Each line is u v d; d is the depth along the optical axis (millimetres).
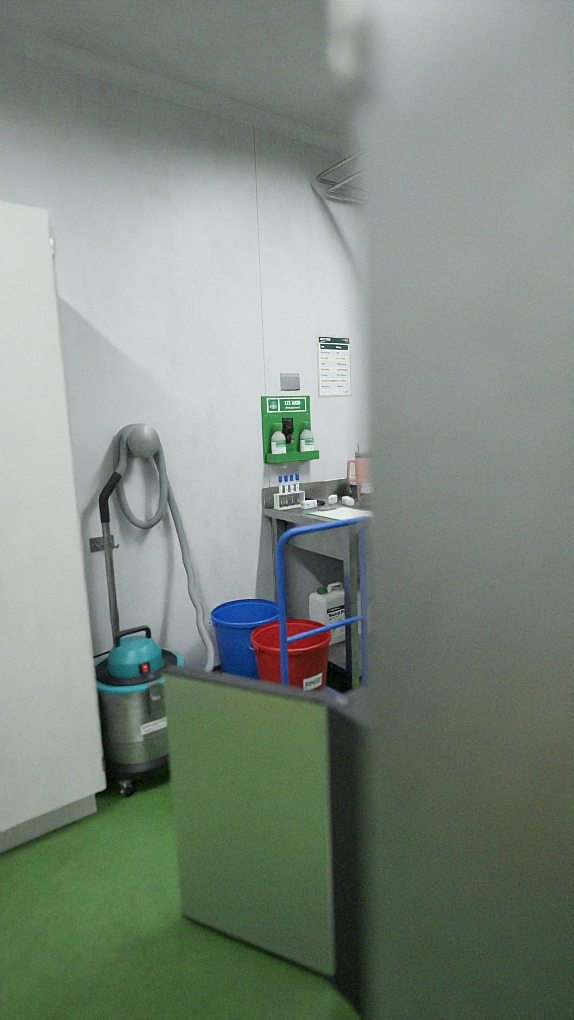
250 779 1320
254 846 1347
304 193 2744
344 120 2633
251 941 1399
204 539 2626
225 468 2651
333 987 1310
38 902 1576
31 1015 1275
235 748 1324
